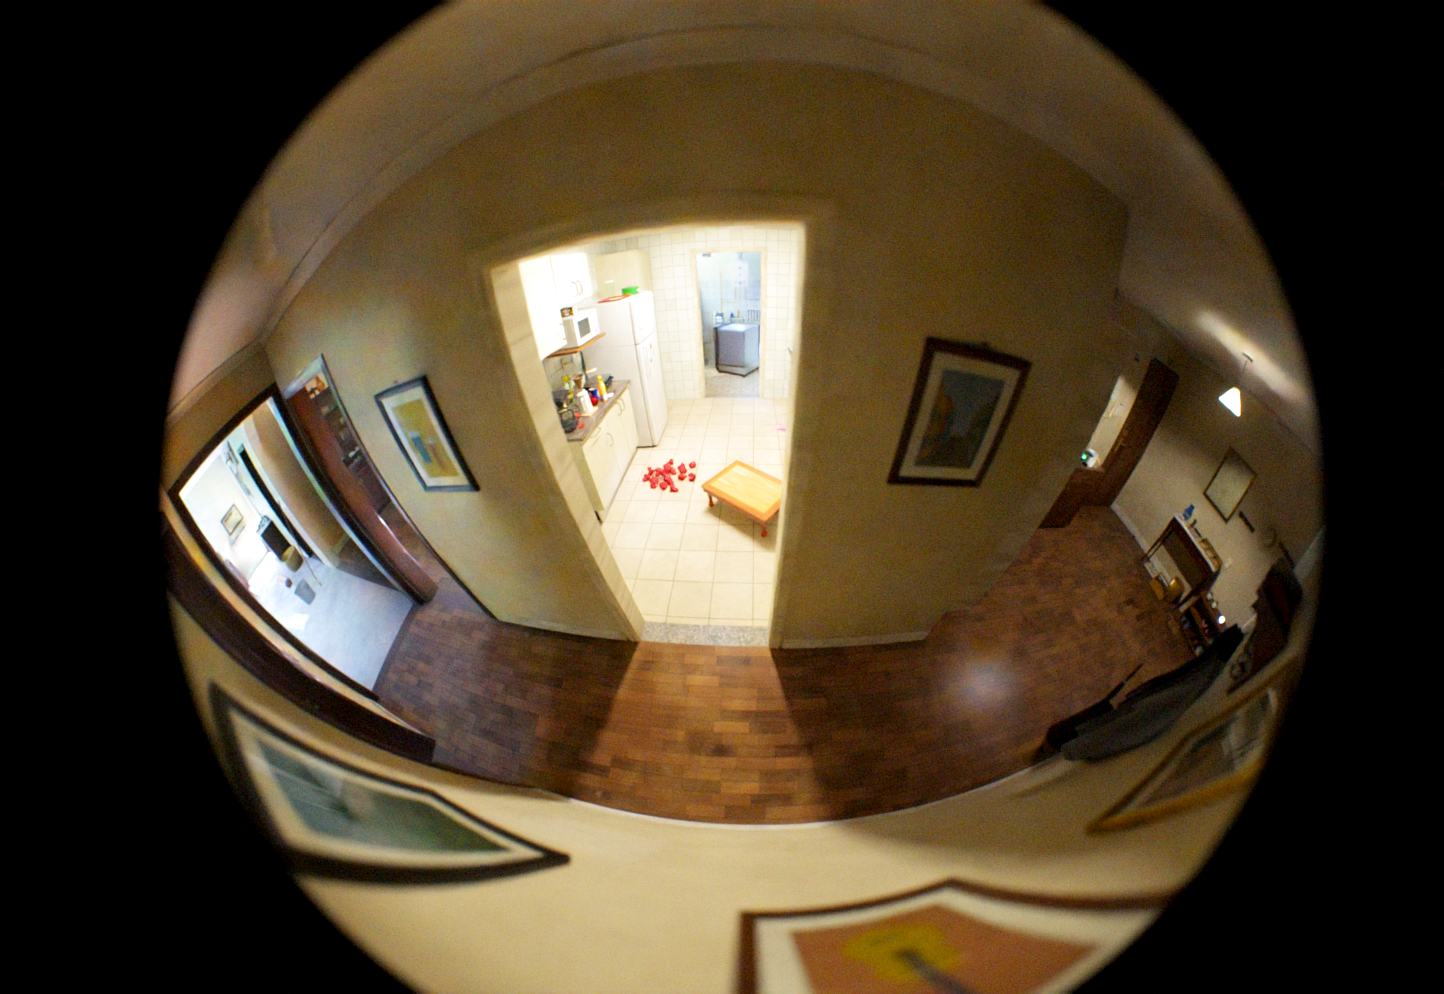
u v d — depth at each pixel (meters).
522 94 0.249
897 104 0.322
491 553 1.443
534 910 0.150
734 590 2.309
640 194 0.516
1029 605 2.027
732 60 0.277
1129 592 1.887
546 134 0.364
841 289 0.669
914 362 0.779
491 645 1.859
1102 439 2.232
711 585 2.341
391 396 0.780
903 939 0.126
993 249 0.528
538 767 1.308
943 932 0.113
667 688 1.769
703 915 0.249
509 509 1.209
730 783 1.361
